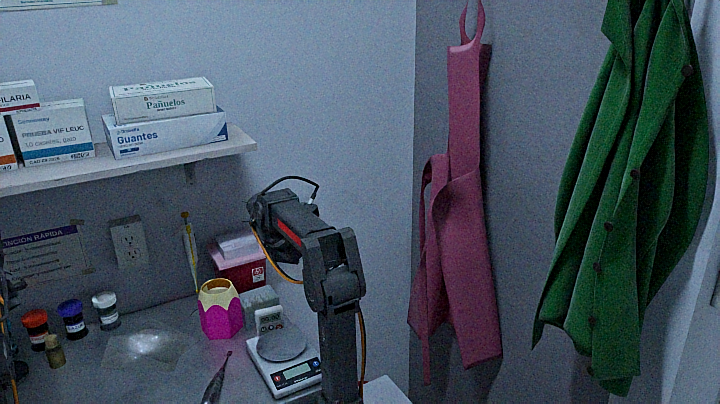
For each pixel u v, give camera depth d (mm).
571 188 984
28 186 1058
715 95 881
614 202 908
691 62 855
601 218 929
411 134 1679
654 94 834
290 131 1486
